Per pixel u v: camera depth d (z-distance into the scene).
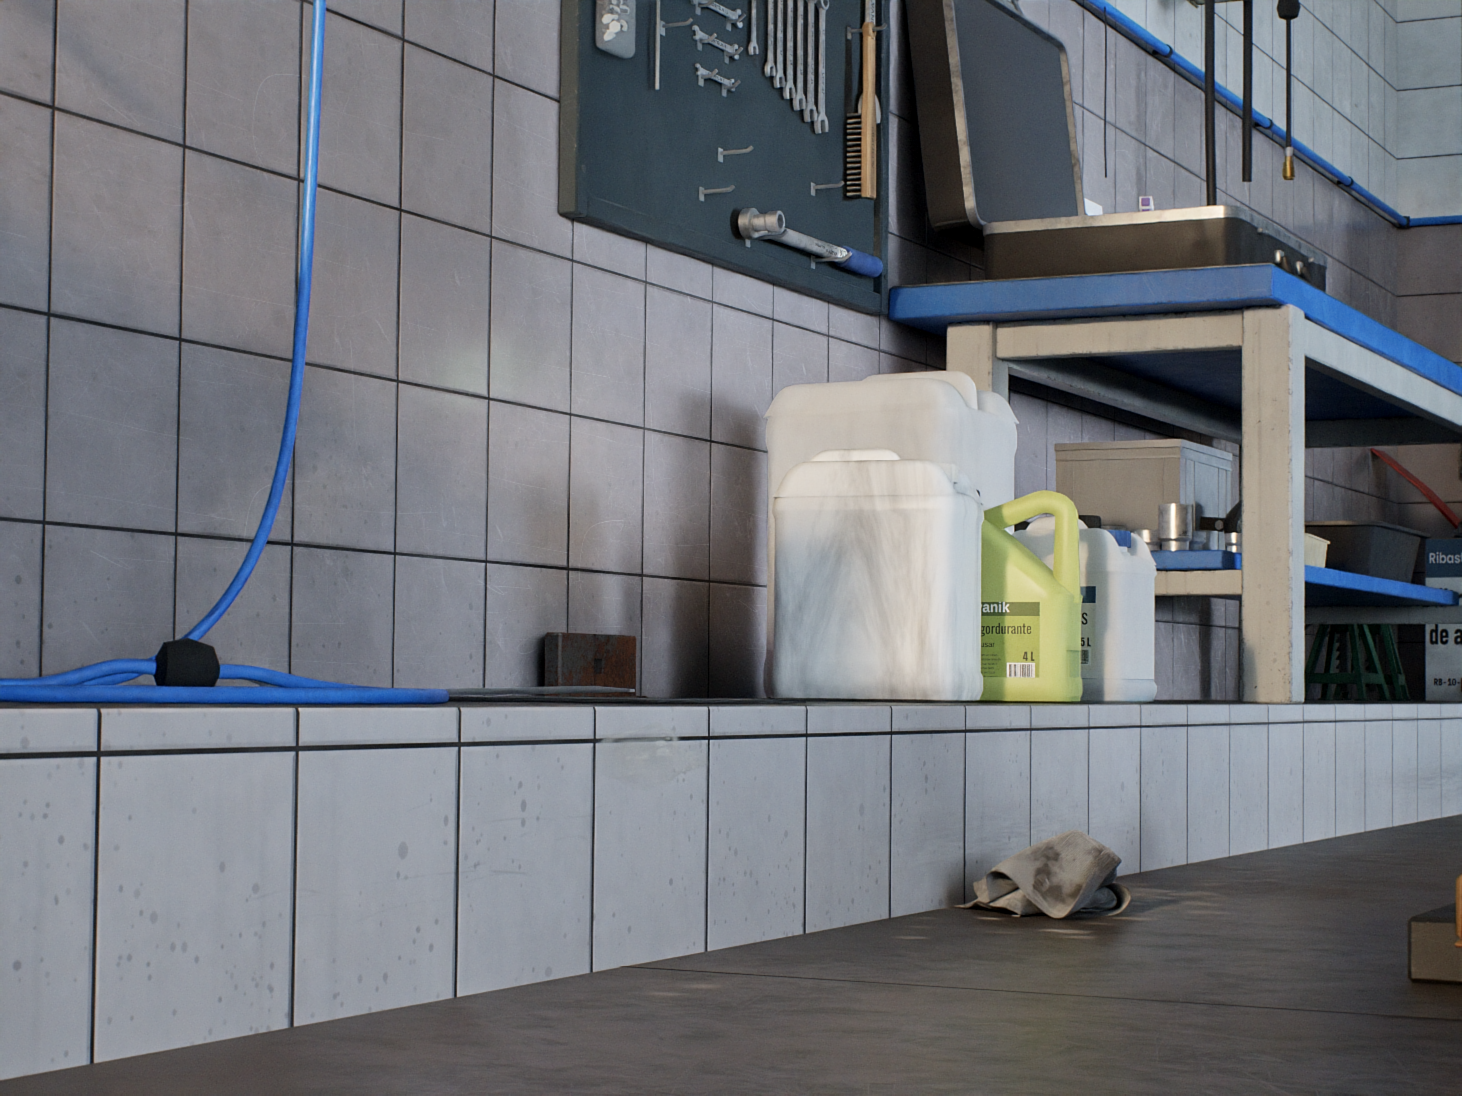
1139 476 4.524
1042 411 5.061
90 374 2.627
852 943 2.390
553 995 1.964
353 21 3.038
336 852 1.815
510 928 2.016
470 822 1.967
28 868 1.542
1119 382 5.016
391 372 3.098
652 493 3.665
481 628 3.266
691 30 3.751
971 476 3.635
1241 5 6.322
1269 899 2.953
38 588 2.555
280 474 2.533
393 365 3.102
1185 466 4.518
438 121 3.194
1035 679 3.375
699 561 3.788
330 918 1.808
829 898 2.533
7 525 2.518
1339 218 7.148
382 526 3.078
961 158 4.397
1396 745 4.661
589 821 2.125
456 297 3.225
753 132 3.924
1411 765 4.765
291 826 1.770
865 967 2.185
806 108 4.066
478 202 3.272
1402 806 4.697
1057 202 4.811
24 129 2.546
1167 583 4.234
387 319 3.092
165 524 2.727
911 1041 1.729
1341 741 4.311
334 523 2.993
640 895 2.199
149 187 2.711
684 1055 1.652
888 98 4.341
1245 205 6.331
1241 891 3.068
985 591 3.406
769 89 3.975
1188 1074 1.593
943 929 2.540
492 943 1.993
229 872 1.710
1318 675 6.128
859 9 4.276
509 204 3.338
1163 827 3.463
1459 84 7.703
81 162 2.619
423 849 1.911
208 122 2.798
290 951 1.767
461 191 3.238
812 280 4.069
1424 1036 1.782
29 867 1.543
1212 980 2.115
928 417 3.584
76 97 2.613
